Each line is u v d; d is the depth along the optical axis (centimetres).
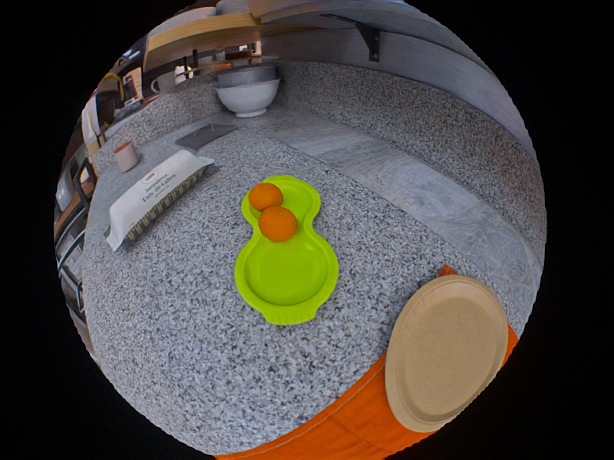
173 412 11.8
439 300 21.2
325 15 25.1
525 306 15.7
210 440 10.0
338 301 22.6
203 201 35.3
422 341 18.1
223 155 47.4
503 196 29.9
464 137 32.8
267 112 71.5
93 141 44.0
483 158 31.0
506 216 30.7
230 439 10.9
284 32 52.8
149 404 11.2
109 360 13.4
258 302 20.8
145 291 22.6
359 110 52.3
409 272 24.8
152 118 56.9
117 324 18.2
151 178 28.9
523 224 25.9
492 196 32.8
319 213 32.6
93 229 31.0
